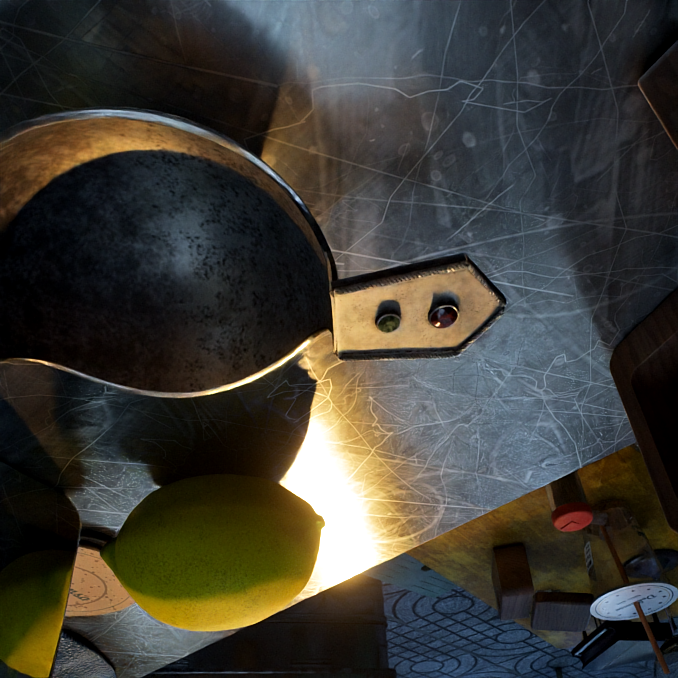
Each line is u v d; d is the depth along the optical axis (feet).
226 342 0.734
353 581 6.227
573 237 0.745
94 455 1.000
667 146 0.666
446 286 0.560
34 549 0.977
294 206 0.590
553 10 0.561
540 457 1.081
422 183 0.680
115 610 1.377
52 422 0.935
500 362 0.898
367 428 0.992
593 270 0.784
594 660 3.422
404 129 0.634
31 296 0.666
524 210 0.713
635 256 0.772
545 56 0.590
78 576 1.249
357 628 5.967
